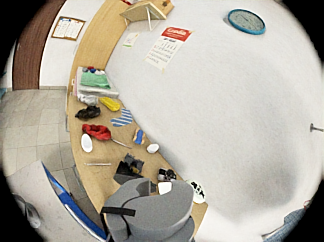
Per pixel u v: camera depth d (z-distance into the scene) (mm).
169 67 591
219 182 440
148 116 716
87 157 334
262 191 264
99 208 204
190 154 546
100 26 664
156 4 398
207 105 478
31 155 321
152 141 708
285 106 214
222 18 318
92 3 487
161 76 631
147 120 724
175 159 605
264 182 270
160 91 643
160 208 52
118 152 469
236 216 328
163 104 635
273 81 245
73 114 432
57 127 884
